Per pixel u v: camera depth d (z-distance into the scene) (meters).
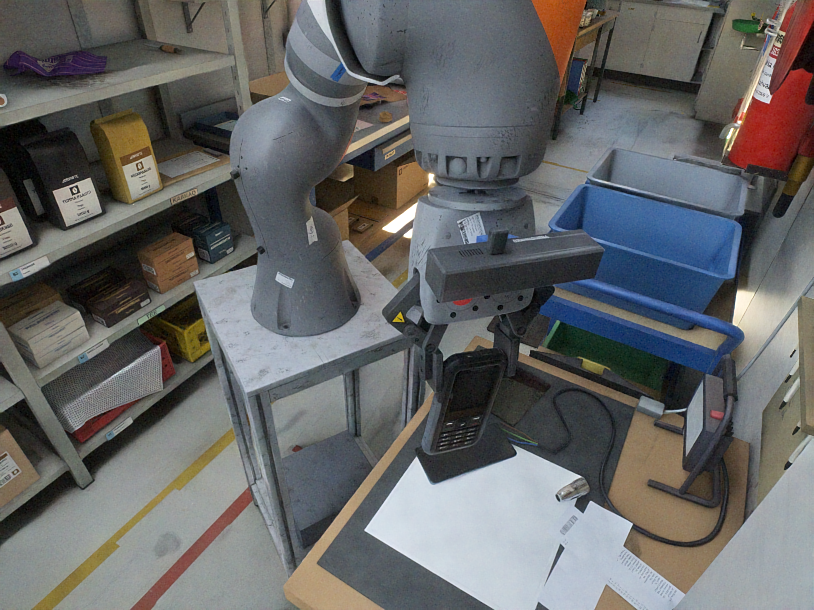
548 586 0.709
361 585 0.705
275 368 0.984
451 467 0.847
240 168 0.865
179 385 2.165
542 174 4.033
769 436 0.789
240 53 1.728
